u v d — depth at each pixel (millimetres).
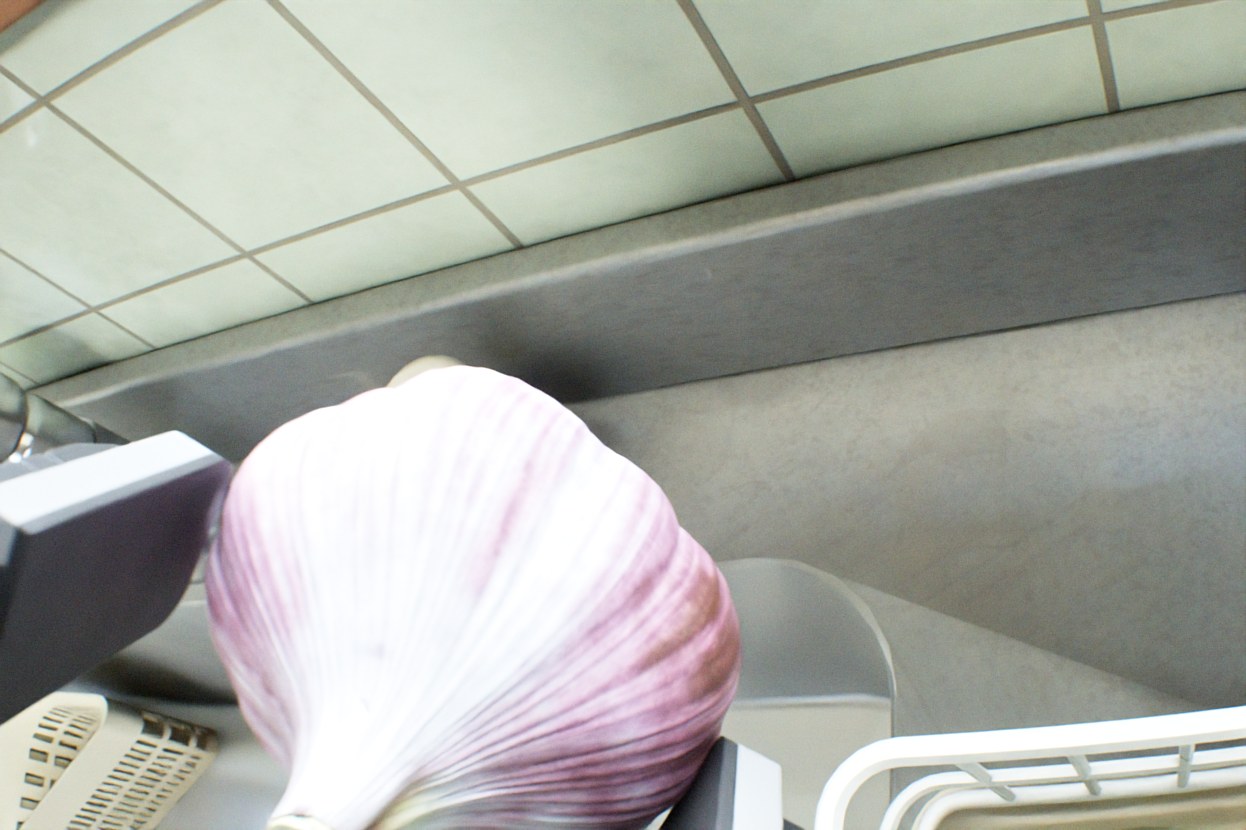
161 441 106
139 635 109
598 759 97
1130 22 248
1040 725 301
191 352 443
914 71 276
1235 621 283
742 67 283
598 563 97
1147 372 327
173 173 344
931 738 205
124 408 481
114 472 94
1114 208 290
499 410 101
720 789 95
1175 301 331
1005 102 283
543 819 99
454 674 92
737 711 540
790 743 520
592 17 270
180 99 308
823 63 278
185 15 275
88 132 324
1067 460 330
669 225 338
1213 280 315
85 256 395
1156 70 261
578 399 435
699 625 102
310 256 386
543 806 98
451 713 92
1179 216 288
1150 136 267
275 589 98
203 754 696
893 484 357
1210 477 304
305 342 409
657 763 101
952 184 293
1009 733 197
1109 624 302
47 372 496
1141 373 328
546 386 426
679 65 284
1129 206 288
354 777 88
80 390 480
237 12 274
